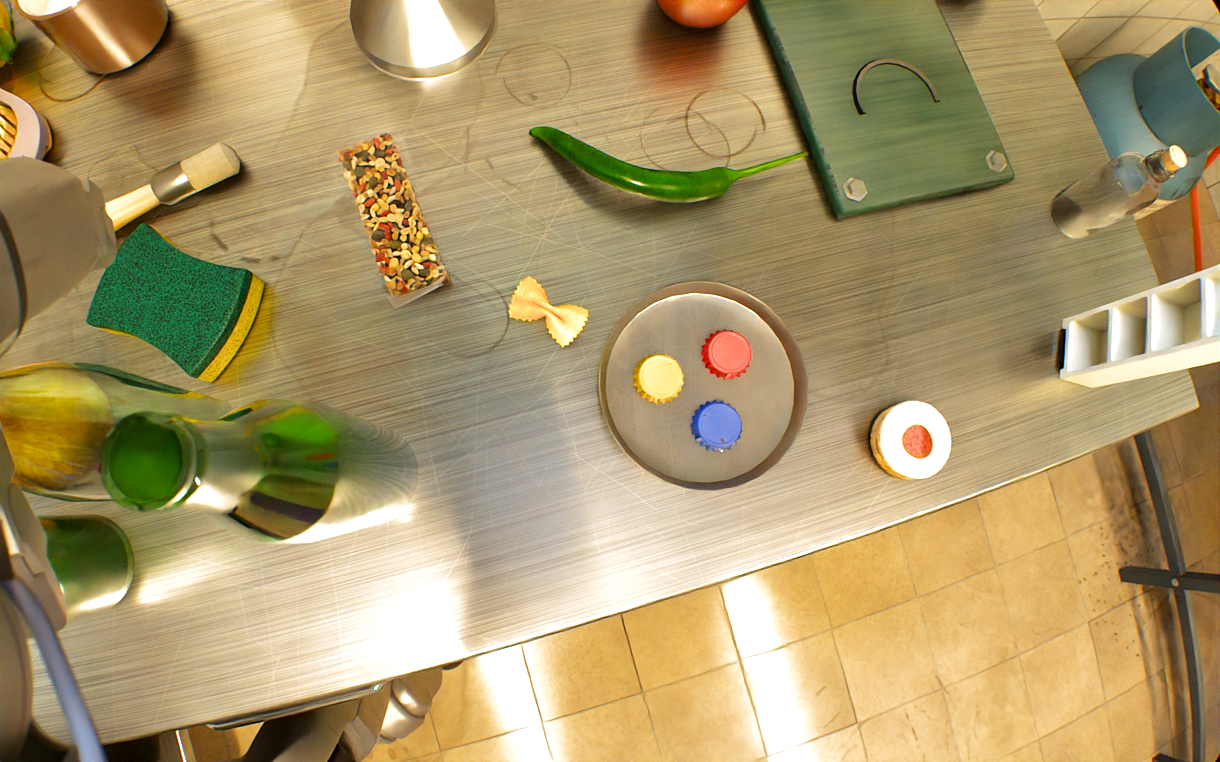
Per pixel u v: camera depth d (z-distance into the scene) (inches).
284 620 13.83
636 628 46.91
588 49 16.75
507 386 15.10
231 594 13.82
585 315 15.33
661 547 14.76
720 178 15.59
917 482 15.50
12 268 5.03
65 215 5.90
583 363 15.33
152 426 14.28
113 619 13.48
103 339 14.50
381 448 14.63
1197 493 52.49
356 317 15.08
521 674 45.74
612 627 46.79
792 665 47.32
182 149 15.43
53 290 5.72
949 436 15.03
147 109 15.54
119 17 14.08
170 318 13.62
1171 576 44.84
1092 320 15.81
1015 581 49.73
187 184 14.61
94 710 13.08
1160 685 49.21
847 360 15.87
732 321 15.68
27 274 5.24
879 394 15.80
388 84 16.14
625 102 16.57
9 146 15.08
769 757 46.05
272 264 15.13
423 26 15.18
